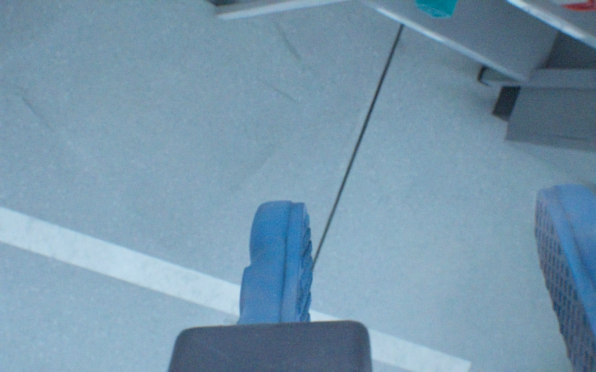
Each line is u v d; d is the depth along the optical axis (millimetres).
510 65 1534
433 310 1722
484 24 1506
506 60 1530
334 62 1585
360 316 1664
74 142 1432
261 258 213
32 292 1434
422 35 1644
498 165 1740
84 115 1433
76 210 1445
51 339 1454
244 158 1542
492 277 1765
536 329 1820
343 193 1621
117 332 1494
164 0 1459
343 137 1608
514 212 1766
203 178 1519
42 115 1408
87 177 1446
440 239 1709
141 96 1463
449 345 1745
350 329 140
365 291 1661
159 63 1468
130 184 1473
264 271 207
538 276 1806
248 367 135
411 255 1690
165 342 1527
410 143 1661
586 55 1494
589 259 199
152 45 1461
